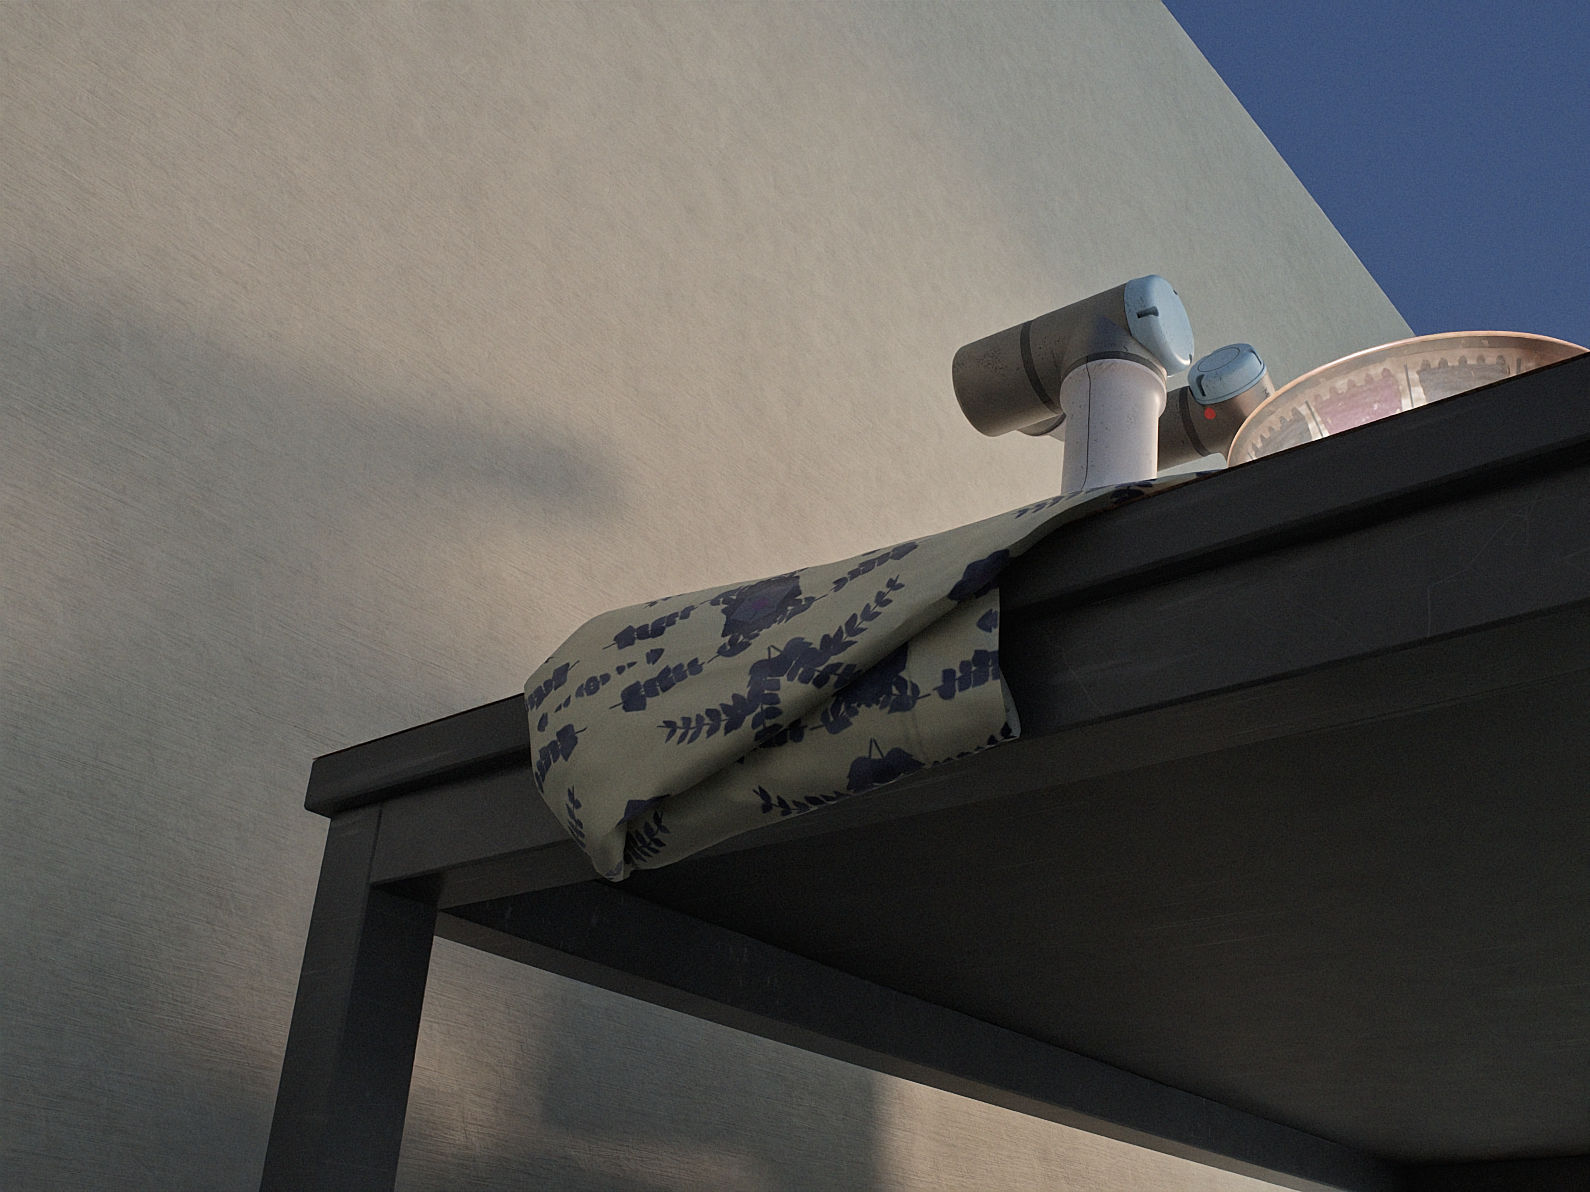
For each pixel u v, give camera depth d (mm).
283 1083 681
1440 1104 1251
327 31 1122
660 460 1282
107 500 885
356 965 685
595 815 550
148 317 940
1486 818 659
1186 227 2439
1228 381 1261
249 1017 864
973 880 774
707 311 1390
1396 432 444
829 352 1526
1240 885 758
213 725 899
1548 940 817
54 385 878
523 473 1156
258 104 1053
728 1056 1151
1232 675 459
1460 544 428
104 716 848
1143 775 636
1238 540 466
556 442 1193
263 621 946
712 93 1494
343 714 973
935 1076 1016
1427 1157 1507
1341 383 594
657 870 792
